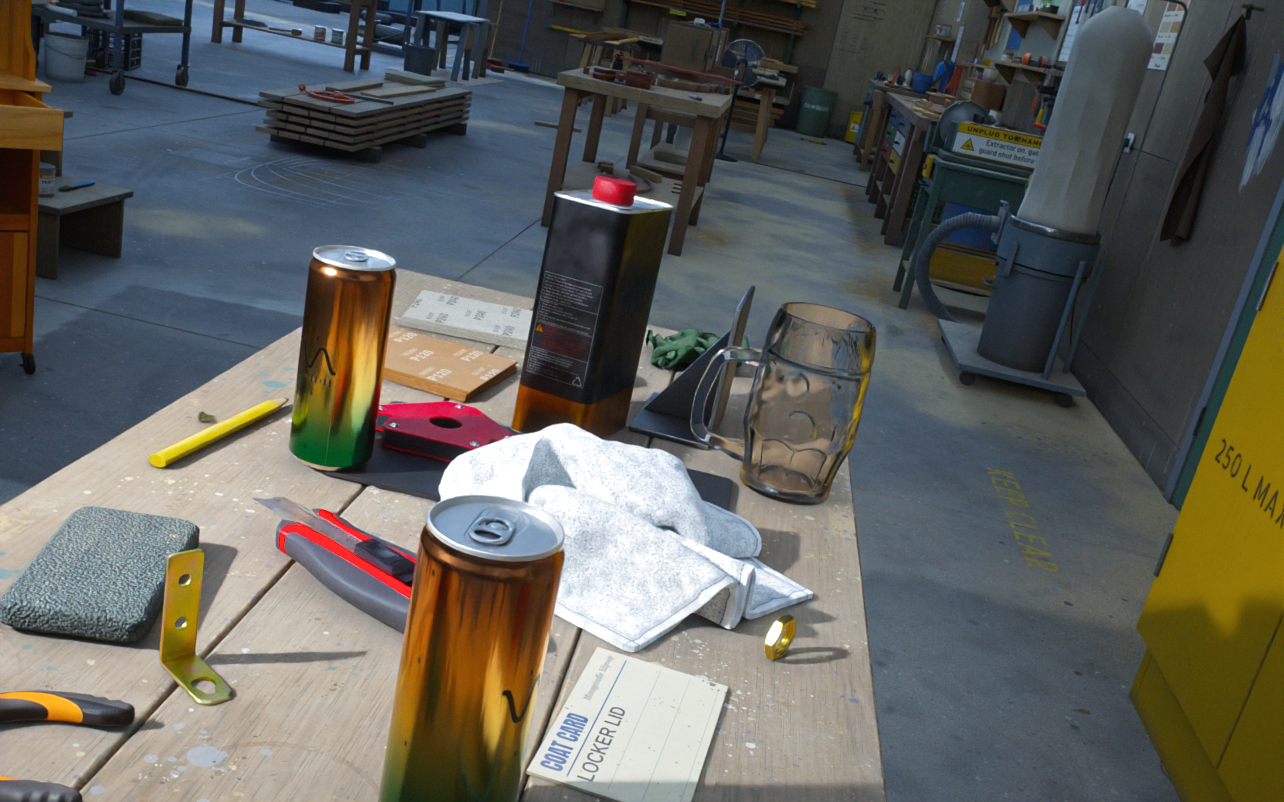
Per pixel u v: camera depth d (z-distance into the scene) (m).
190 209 5.296
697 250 6.685
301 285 4.517
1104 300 5.330
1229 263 4.053
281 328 3.995
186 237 4.842
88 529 0.662
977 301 6.882
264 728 0.560
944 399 4.771
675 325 5.040
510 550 0.456
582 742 0.593
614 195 0.911
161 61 9.837
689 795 0.570
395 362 1.052
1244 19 4.291
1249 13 4.275
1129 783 2.372
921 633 2.809
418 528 0.783
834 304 6.049
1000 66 8.626
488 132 9.641
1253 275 3.832
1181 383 4.224
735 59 10.858
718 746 0.616
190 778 0.518
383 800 0.498
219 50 11.423
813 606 0.787
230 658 0.607
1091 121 4.732
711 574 0.711
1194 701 2.297
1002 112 8.422
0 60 3.137
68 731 0.532
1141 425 4.516
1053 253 4.854
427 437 0.877
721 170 10.262
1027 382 4.955
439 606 0.456
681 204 6.336
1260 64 4.192
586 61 12.659
